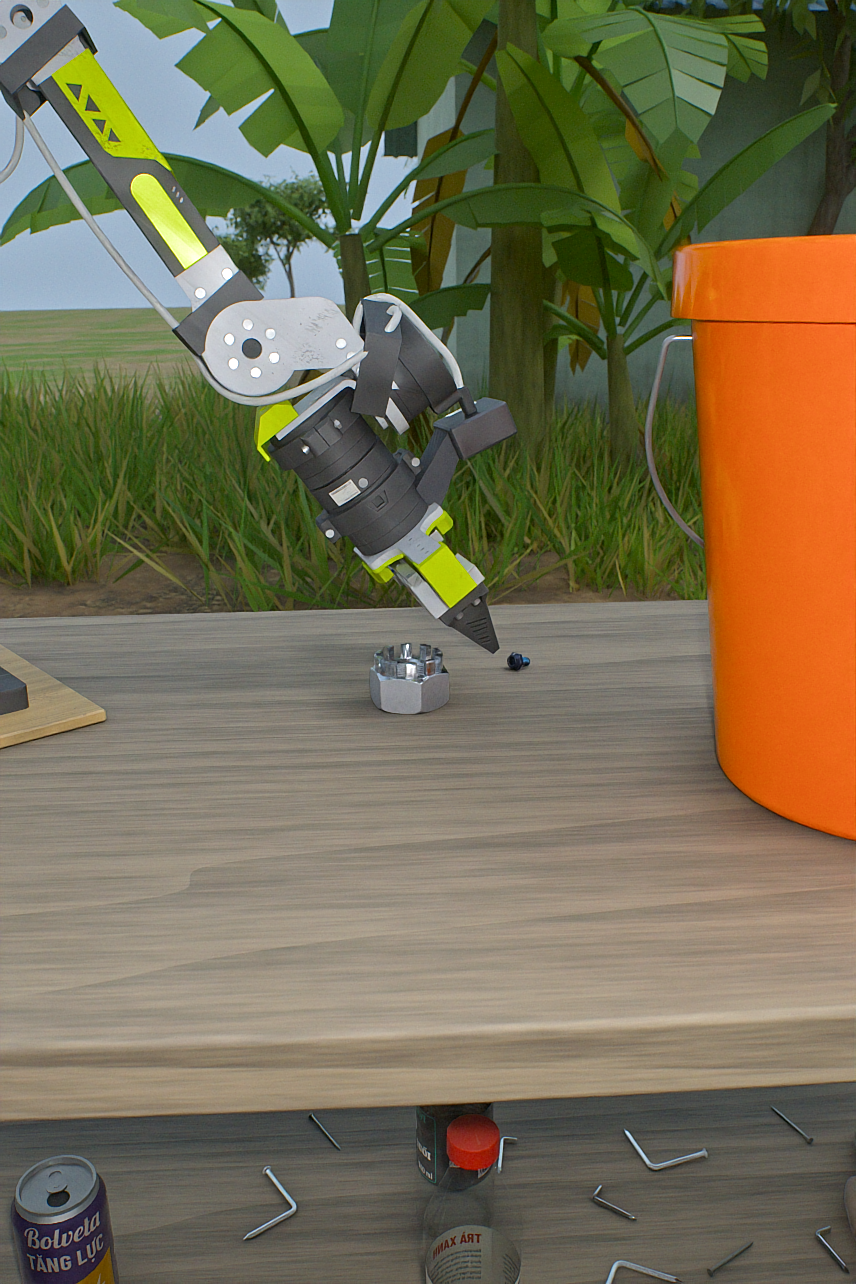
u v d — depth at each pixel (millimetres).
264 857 524
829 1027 407
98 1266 776
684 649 819
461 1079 405
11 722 672
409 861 518
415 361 670
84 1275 767
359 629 879
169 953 447
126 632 880
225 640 856
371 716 697
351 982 427
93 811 573
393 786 598
